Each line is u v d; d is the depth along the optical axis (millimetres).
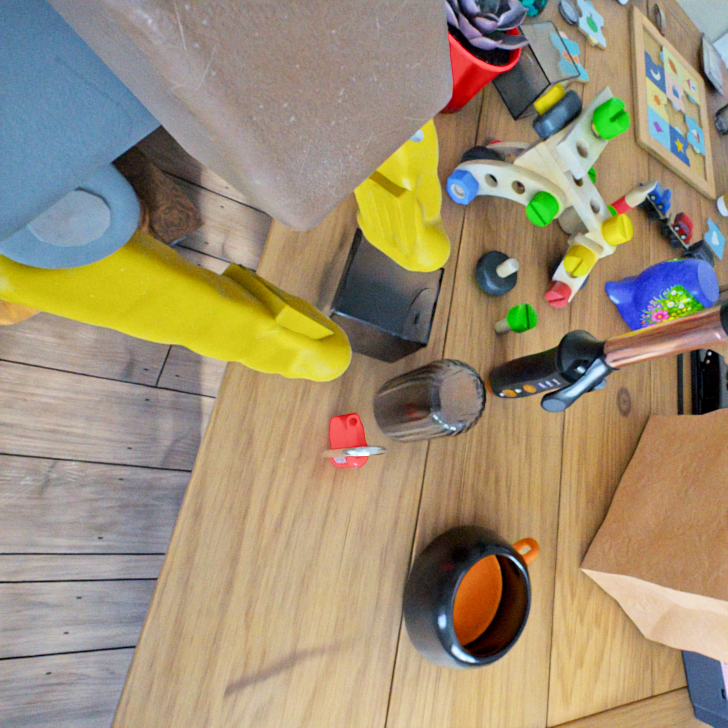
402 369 427
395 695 365
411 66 52
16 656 710
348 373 393
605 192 710
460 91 488
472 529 404
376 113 52
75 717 732
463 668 353
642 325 665
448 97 62
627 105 813
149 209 825
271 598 325
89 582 772
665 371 716
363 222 156
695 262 602
